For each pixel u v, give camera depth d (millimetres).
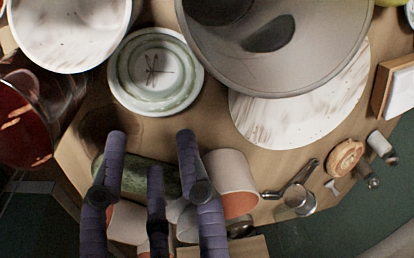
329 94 247
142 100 211
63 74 117
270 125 264
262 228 1322
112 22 157
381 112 247
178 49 182
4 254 811
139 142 265
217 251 80
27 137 94
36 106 87
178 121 252
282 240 1007
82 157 268
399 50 215
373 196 430
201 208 95
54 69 98
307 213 379
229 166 258
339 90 244
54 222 1240
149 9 162
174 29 179
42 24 99
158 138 265
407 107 236
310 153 340
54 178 1343
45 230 1102
